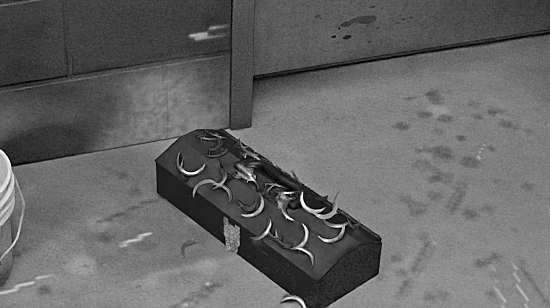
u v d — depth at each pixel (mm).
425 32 3007
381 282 2364
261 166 2445
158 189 2555
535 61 3047
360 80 2946
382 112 2838
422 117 2827
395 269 2396
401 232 2488
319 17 2873
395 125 2797
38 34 2457
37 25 2444
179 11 2540
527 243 2471
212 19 2579
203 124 2733
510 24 3085
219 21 2588
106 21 2494
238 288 2338
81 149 2660
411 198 2580
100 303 2290
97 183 2587
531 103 2891
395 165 2673
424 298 2330
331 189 2596
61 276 2347
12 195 2250
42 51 2483
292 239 2303
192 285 2340
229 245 2410
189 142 2521
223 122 2749
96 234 2452
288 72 2938
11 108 2537
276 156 2685
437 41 3036
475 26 3050
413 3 2942
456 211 2549
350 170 2653
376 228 2496
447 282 2369
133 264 2383
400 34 2984
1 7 2392
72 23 2469
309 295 2277
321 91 2901
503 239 2479
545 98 2911
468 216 2535
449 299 2330
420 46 3027
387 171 2654
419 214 2537
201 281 2350
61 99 2567
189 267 2382
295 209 2355
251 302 2307
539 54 3075
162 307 2288
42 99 2551
